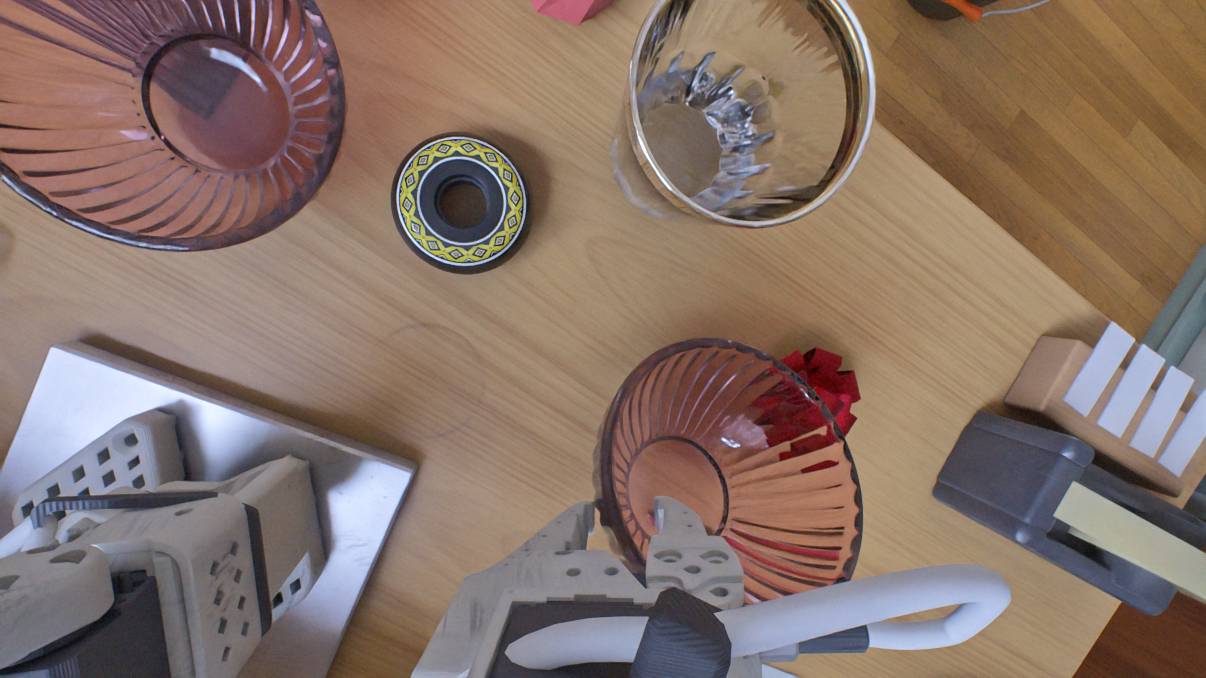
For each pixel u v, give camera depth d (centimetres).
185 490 19.1
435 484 24.8
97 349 21.4
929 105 109.0
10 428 21.5
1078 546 29.1
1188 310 118.5
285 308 22.7
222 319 22.4
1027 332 29.5
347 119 22.2
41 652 9.9
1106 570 27.3
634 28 23.8
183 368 22.3
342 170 22.5
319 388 23.4
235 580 14.6
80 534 12.9
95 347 21.5
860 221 26.9
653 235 25.1
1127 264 122.5
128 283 21.6
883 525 29.4
